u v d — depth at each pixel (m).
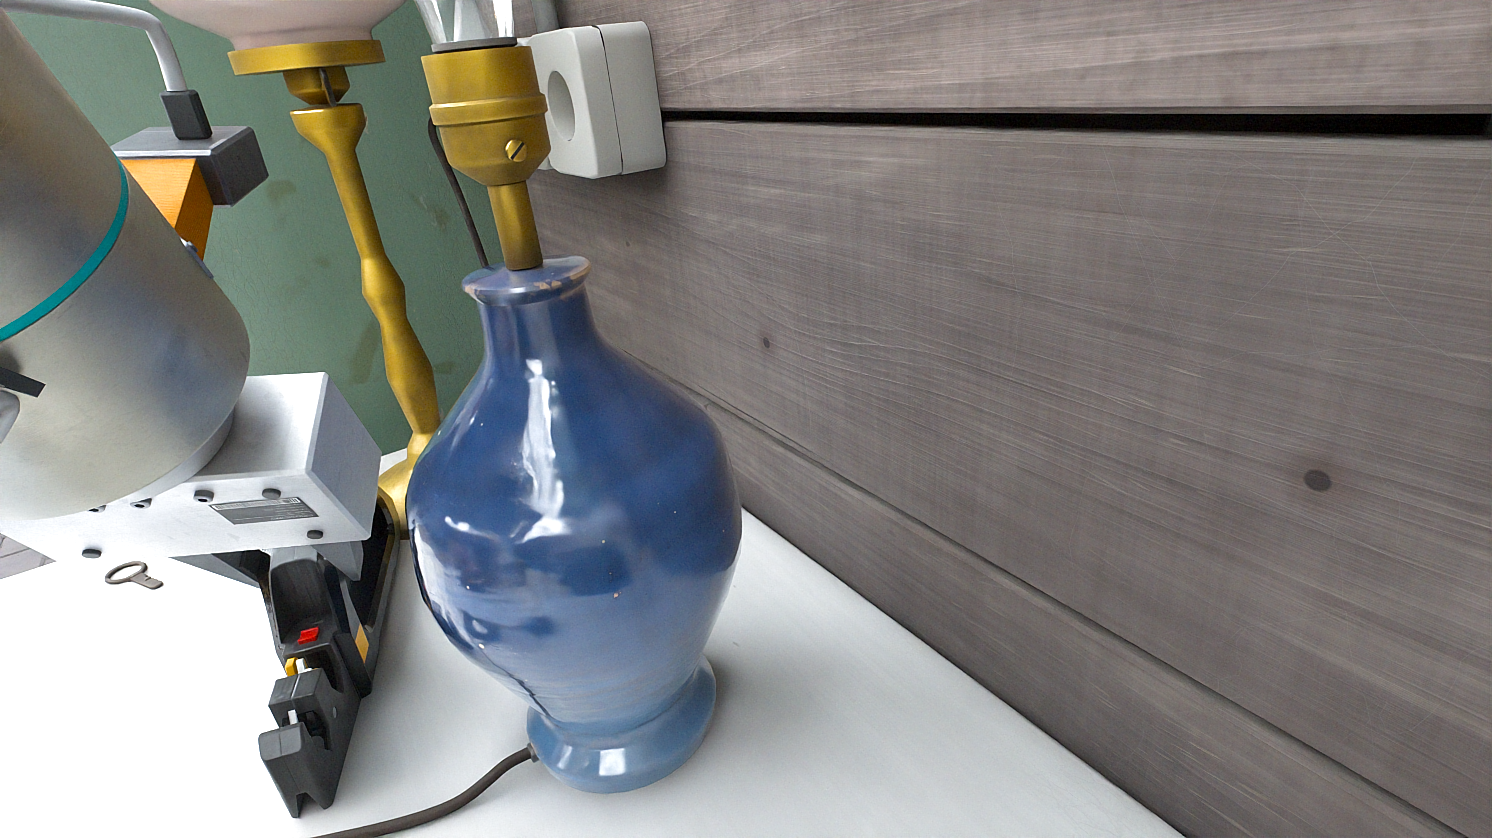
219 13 0.404
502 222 0.265
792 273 0.403
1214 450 0.242
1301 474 0.222
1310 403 0.214
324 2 0.412
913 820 0.312
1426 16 0.170
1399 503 0.204
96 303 0.194
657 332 0.575
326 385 0.295
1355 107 0.185
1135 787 0.315
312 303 0.671
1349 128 0.250
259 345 0.658
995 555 0.341
